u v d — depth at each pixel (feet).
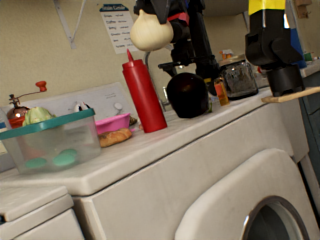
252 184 2.342
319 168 5.124
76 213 1.641
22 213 1.316
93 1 5.010
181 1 3.310
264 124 2.929
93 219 1.567
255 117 2.834
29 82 4.058
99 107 3.957
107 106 4.041
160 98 5.709
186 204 2.011
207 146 2.268
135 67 2.386
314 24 12.466
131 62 2.395
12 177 2.122
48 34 4.363
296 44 5.073
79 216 1.633
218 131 2.396
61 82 4.371
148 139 2.135
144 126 2.465
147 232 1.753
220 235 1.976
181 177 2.021
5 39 3.948
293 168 2.871
